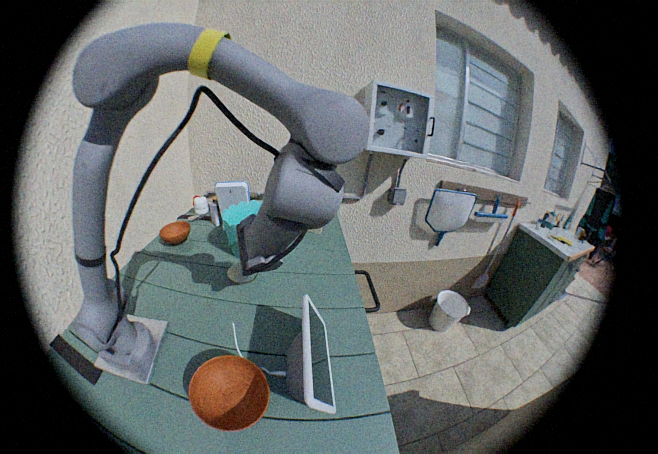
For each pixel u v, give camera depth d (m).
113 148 0.112
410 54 0.634
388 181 0.911
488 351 0.854
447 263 1.174
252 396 0.194
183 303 0.344
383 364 0.950
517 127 0.841
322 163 0.173
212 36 0.094
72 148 0.208
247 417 0.157
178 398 0.160
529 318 0.909
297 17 0.561
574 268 0.714
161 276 0.402
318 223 0.197
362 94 0.733
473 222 1.035
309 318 0.255
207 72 0.115
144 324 0.252
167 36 0.075
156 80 0.118
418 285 1.249
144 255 0.462
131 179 0.458
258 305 0.383
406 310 1.374
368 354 0.286
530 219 1.058
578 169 0.817
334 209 0.187
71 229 0.228
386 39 0.608
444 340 1.051
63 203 0.201
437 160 0.863
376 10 0.537
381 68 0.676
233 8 0.507
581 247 0.624
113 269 0.374
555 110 0.622
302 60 0.662
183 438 0.105
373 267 1.143
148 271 0.405
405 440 0.470
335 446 0.136
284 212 0.175
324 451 0.129
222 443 0.119
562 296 1.030
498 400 0.488
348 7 0.536
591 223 0.821
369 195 0.941
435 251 1.117
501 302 1.122
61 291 0.172
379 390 0.218
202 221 0.717
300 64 0.670
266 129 0.792
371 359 0.276
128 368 0.155
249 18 0.545
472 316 1.206
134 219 0.486
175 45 0.084
